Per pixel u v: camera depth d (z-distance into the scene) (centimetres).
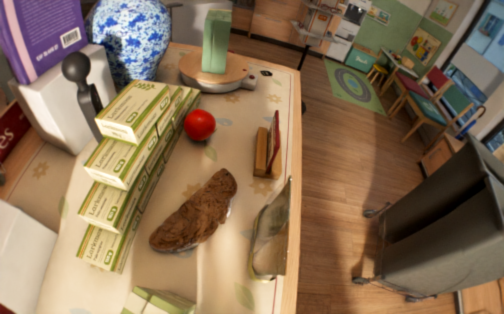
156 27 34.8
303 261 106.6
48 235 20.7
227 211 31.8
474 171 58.2
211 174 36.9
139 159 25.1
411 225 91.0
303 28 132.0
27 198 23.9
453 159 73.4
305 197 132.4
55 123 24.5
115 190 23.6
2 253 11.6
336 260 110.5
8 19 10.7
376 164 169.8
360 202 140.1
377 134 199.5
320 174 147.2
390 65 309.6
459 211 59.6
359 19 248.3
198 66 49.8
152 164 30.1
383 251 99.7
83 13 117.2
